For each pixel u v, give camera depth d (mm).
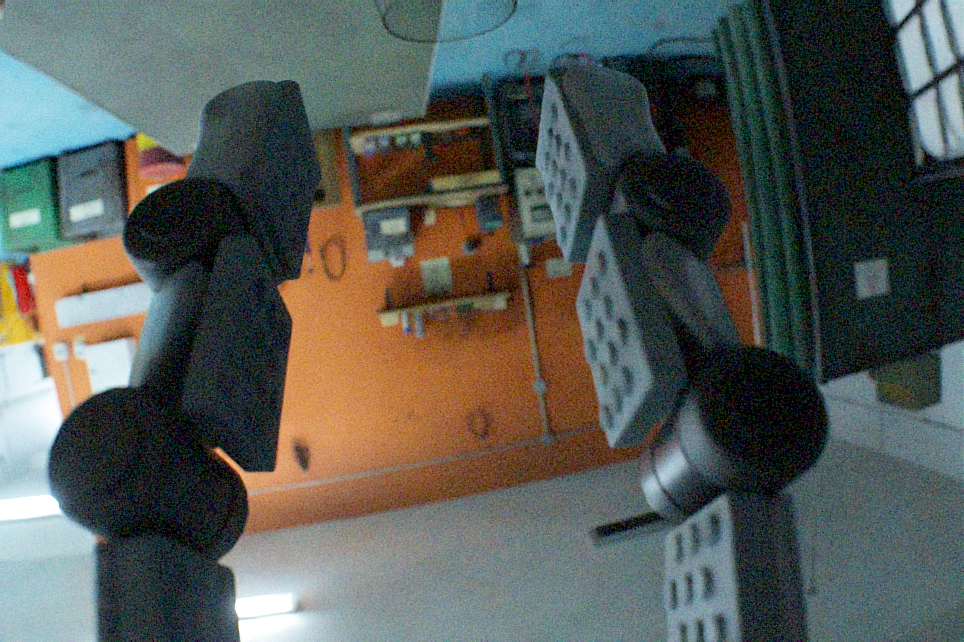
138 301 3683
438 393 4169
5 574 3348
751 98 2148
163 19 538
